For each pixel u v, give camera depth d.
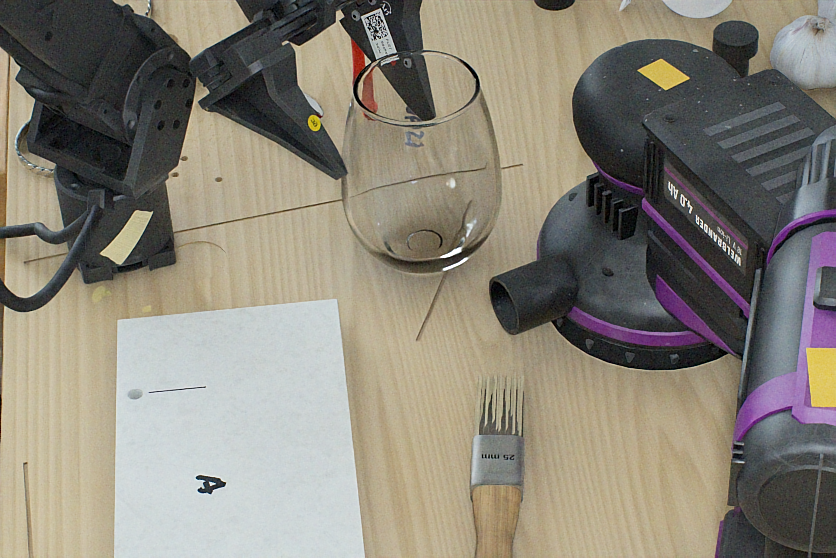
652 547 1.014
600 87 1.055
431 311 1.152
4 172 1.263
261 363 1.098
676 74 1.055
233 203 1.229
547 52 1.333
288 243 1.199
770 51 1.324
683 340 1.086
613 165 1.049
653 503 1.036
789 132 0.988
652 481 1.047
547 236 1.129
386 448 1.072
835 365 0.748
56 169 1.163
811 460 0.729
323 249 1.194
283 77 1.099
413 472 1.058
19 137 1.280
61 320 1.157
